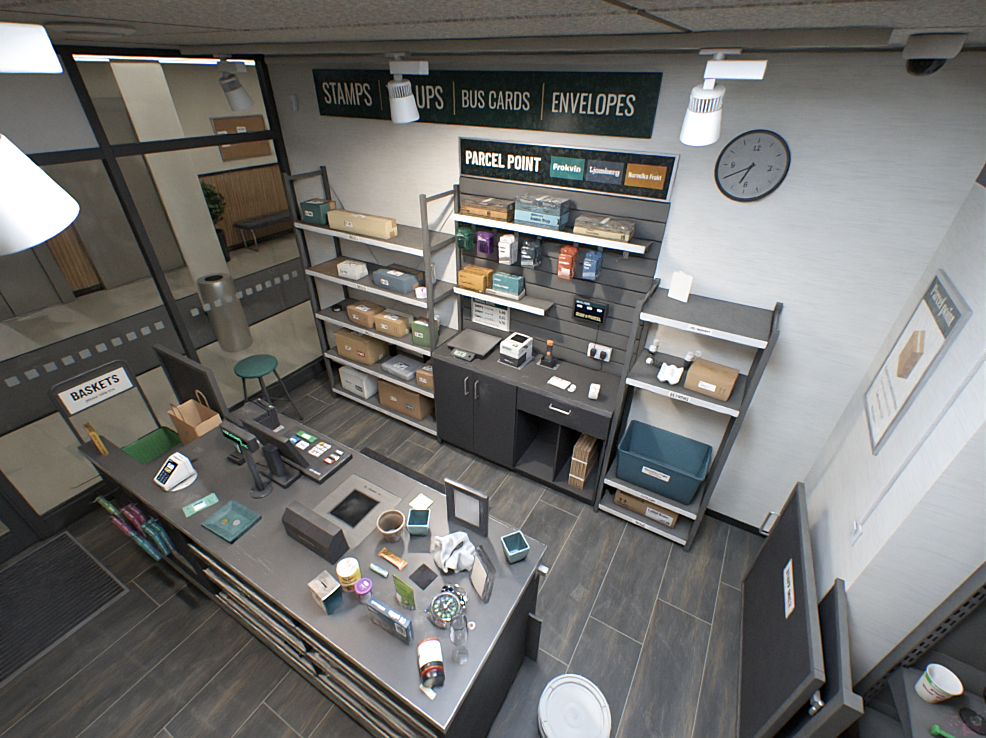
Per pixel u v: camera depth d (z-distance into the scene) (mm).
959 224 1739
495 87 2437
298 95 3207
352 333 3753
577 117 2299
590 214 2523
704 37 1220
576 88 2238
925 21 957
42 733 2058
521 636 2025
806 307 2218
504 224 2641
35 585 2643
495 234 2899
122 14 1014
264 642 2279
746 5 796
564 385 2844
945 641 1492
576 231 2457
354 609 1625
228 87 2216
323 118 3191
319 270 3467
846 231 1998
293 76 3150
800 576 1795
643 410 2987
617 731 2088
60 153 2434
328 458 2201
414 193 3097
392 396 3778
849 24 1028
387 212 3302
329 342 4494
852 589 1628
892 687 1611
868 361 2192
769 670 1833
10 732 2060
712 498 3040
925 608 1521
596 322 2780
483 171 2724
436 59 2546
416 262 3391
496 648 1669
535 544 1858
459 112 2609
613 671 2297
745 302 2349
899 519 1446
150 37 1727
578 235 2442
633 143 2263
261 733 2067
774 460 2684
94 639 2399
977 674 1490
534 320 3064
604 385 2851
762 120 1963
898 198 1860
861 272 2040
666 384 2431
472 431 3351
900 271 1968
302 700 2177
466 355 3081
